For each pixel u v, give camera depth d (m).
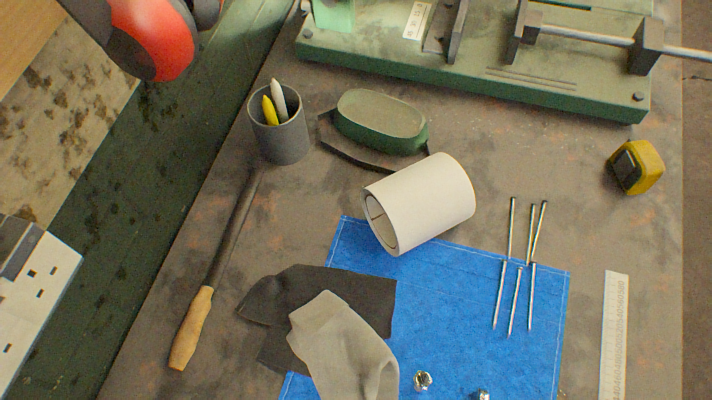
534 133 0.785
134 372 0.641
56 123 0.475
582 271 0.676
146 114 0.608
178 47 0.373
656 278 0.667
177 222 0.743
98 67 0.511
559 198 0.730
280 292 0.677
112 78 0.535
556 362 0.619
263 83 0.861
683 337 1.493
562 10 0.840
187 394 0.626
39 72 0.443
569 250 0.691
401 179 0.641
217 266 0.692
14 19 0.333
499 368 0.619
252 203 0.750
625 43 0.756
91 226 0.559
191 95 0.697
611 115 0.766
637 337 0.632
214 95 0.760
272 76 0.867
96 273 0.587
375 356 0.611
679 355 0.619
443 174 0.640
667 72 0.830
